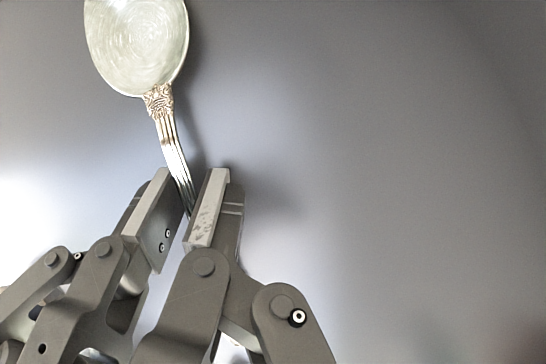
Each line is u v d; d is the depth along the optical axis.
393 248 0.065
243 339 0.051
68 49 0.071
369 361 0.099
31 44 0.073
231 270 0.053
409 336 0.079
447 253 0.053
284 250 0.090
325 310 0.096
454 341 0.065
